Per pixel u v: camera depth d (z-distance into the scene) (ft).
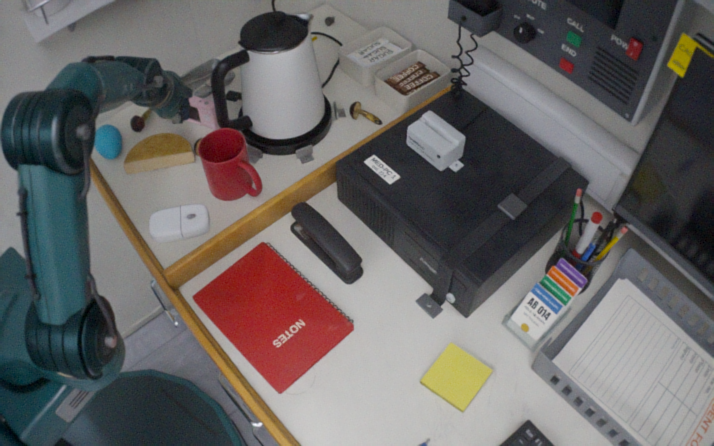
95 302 1.946
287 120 3.241
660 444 2.225
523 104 3.136
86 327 1.839
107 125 3.335
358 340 2.688
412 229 2.679
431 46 3.737
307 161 3.362
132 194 3.231
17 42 2.781
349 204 3.076
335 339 2.649
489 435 2.387
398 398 2.508
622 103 2.338
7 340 2.026
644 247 2.986
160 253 2.981
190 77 3.820
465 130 3.075
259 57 2.937
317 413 2.465
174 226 2.995
